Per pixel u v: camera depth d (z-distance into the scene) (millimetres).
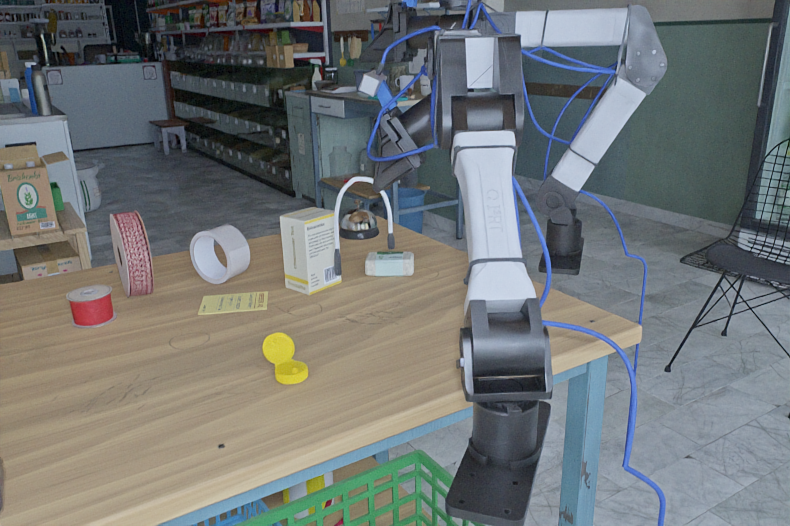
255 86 5389
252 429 709
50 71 7317
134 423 726
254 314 1005
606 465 1907
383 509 1286
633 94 1069
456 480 603
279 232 4276
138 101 7881
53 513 590
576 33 1075
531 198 4975
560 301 1023
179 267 1222
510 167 689
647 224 4236
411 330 936
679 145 4062
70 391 797
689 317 2864
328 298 1059
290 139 4980
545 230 4167
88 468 651
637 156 4343
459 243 3954
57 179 3374
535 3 4849
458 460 1947
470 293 629
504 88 713
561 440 2029
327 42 5091
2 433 714
